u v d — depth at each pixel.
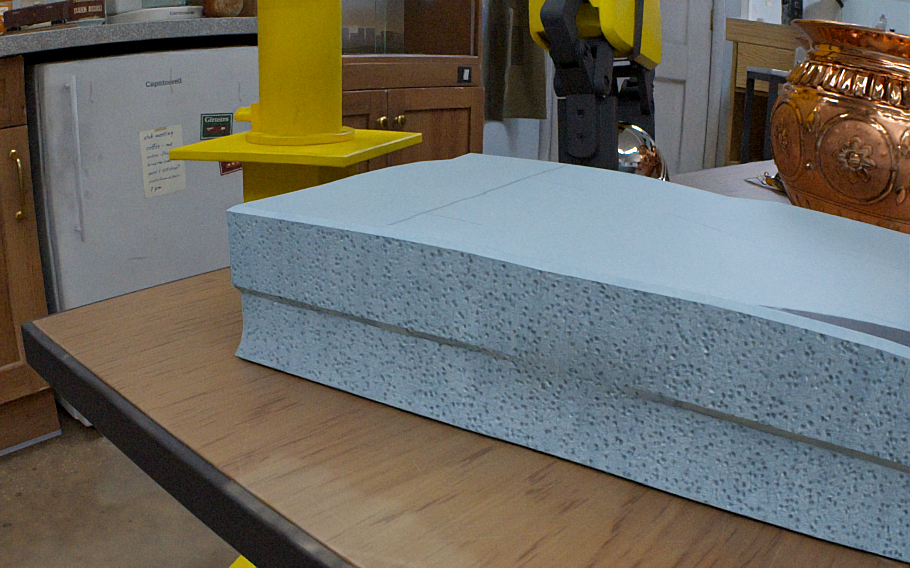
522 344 0.182
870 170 0.279
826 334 0.136
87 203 1.469
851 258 0.189
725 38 2.584
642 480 0.174
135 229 1.569
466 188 0.247
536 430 0.189
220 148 0.793
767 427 0.152
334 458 0.188
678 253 0.185
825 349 0.137
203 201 1.665
